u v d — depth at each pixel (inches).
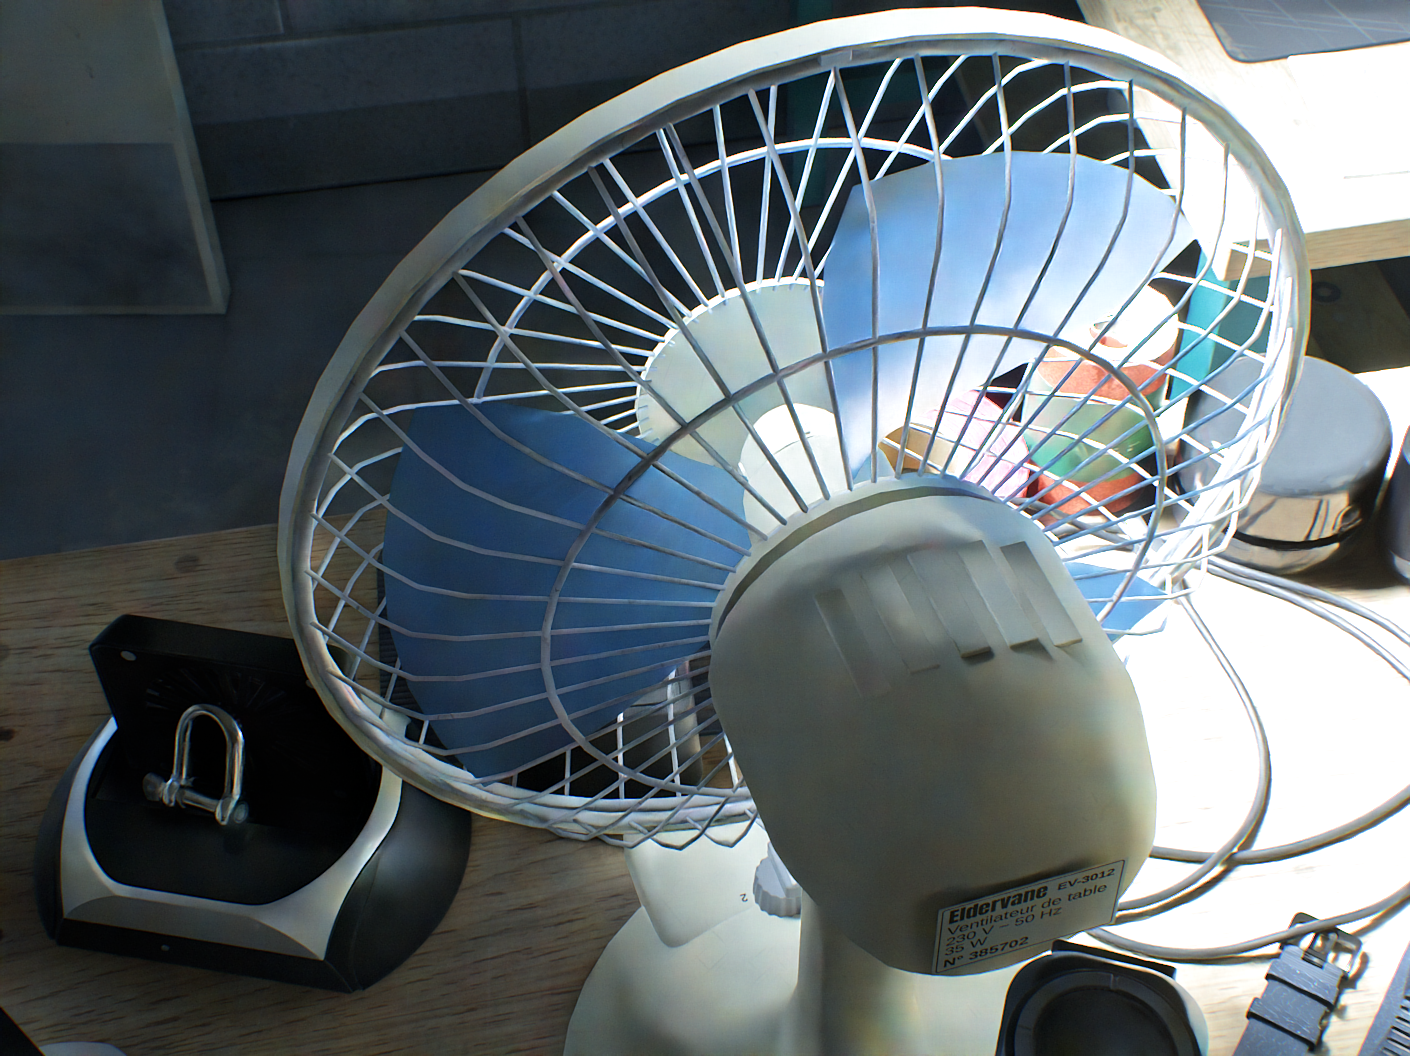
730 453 27.44
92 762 33.53
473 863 34.28
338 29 96.38
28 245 93.23
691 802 29.24
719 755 35.62
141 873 32.20
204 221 92.40
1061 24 21.71
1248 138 23.23
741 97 102.58
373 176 102.23
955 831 20.47
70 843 32.66
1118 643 37.10
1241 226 44.45
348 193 102.06
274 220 100.78
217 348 94.94
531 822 26.24
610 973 32.02
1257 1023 32.08
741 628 22.50
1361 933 33.24
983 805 20.42
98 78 87.02
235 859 32.31
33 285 94.86
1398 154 45.68
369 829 32.60
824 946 27.50
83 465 90.22
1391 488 36.96
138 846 32.51
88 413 92.30
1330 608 37.56
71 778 33.65
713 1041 30.59
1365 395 37.51
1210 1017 32.30
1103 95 93.88
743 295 20.76
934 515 22.21
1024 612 21.27
